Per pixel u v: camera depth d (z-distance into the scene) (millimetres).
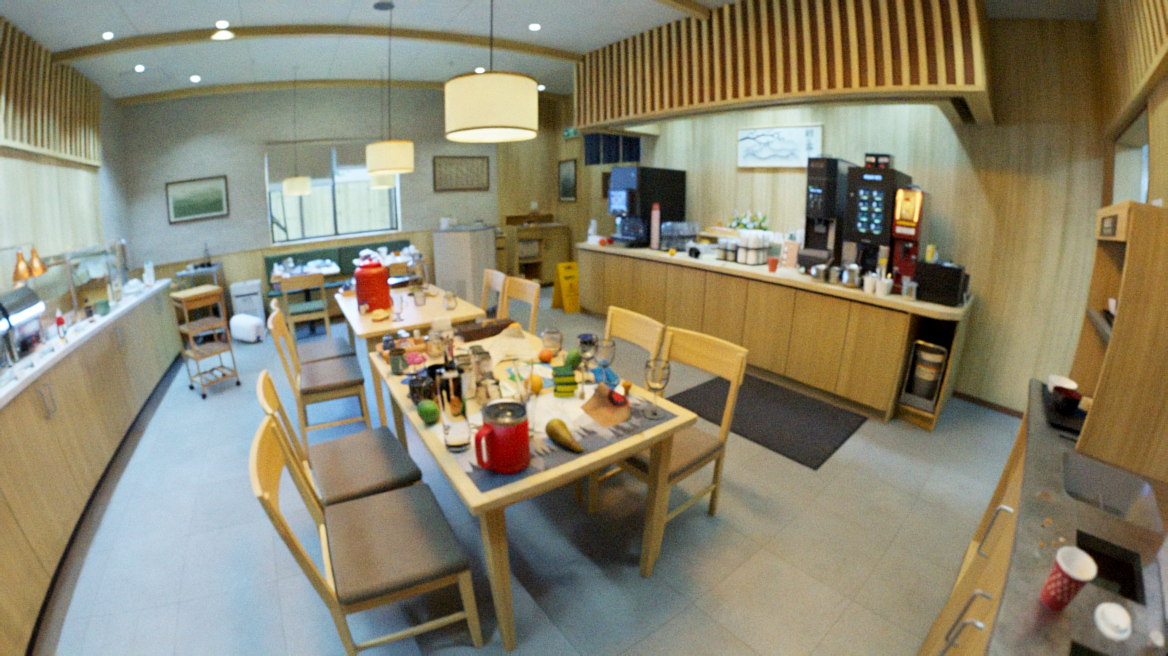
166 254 4077
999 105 2034
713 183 4509
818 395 2948
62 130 2004
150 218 3863
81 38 1679
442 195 6012
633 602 1404
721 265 3459
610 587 1481
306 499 1192
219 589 1257
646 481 1575
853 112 3063
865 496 1825
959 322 2074
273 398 1439
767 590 1386
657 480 1376
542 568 1583
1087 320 870
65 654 693
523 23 3436
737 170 4220
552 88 5926
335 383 2241
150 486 1756
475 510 928
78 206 2461
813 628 1179
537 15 3262
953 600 853
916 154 2701
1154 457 439
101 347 1912
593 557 1640
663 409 1366
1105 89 1252
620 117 4094
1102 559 402
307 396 2185
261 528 1645
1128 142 1179
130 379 2301
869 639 1074
